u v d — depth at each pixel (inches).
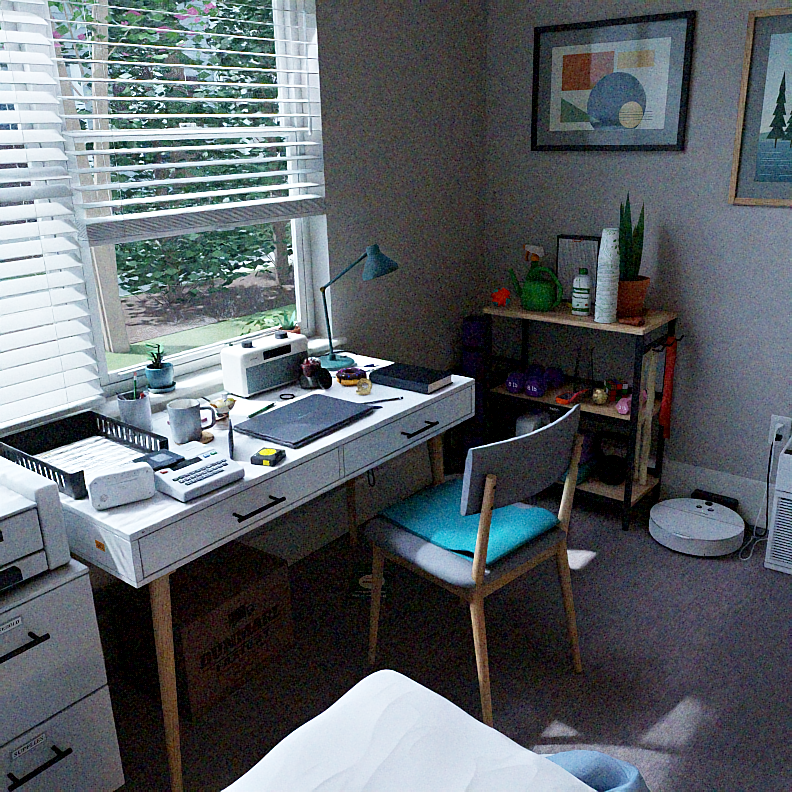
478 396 133.01
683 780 74.50
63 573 65.72
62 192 77.87
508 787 36.72
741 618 98.44
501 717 82.99
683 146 112.64
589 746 78.84
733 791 73.14
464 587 76.01
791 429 114.10
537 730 81.09
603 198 122.39
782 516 106.36
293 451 77.21
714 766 76.02
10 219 74.00
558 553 85.60
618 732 80.55
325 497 117.12
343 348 114.08
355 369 98.07
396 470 129.06
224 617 84.28
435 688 87.51
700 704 84.13
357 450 82.57
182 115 87.37
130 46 79.91
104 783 72.13
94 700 69.57
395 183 116.32
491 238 136.83
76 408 82.65
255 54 92.18
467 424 133.67
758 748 78.06
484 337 126.70
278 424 82.24
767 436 116.50
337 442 79.67
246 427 81.63
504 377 137.34
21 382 77.70
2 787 64.08
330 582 108.49
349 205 109.51
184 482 67.72
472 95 127.21
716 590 104.43
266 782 38.95
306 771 38.74
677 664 90.41
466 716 42.94
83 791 70.46
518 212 132.22
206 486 68.06
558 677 88.77
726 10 104.92
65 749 68.15
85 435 82.16
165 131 86.62
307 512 113.77
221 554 93.02
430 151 121.39
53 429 79.44
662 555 113.16
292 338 96.31
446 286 131.44
